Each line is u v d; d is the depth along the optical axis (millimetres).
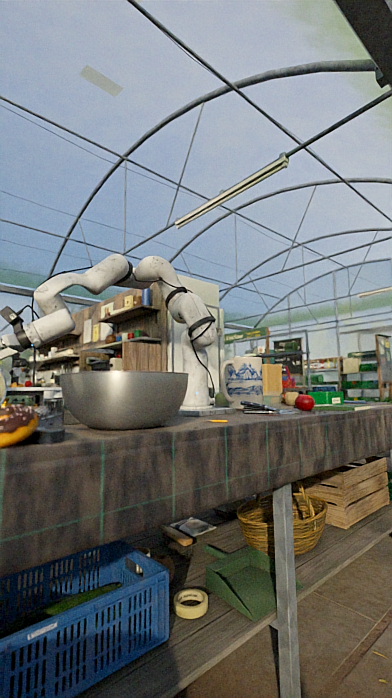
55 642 684
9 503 488
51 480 529
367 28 1669
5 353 1070
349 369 7651
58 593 954
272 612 956
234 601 979
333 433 1118
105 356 3848
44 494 520
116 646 765
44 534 515
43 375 5667
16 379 2961
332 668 1071
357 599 1419
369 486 1704
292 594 945
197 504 715
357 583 1536
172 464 682
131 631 792
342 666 1076
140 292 3594
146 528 630
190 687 1007
